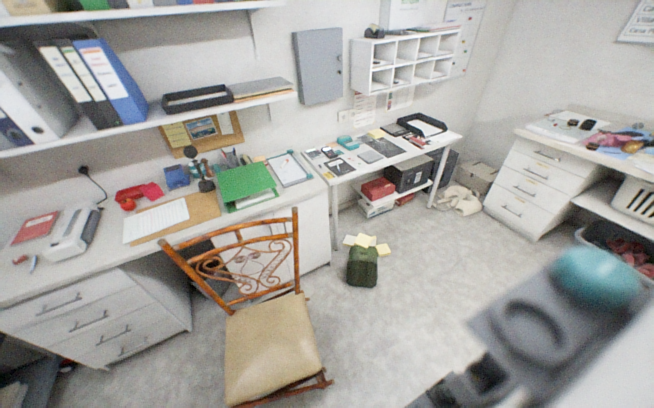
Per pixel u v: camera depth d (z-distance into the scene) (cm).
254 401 106.5
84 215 118.0
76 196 133.4
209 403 131.3
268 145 169.0
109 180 136.3
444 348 145.2
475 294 170.0
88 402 134.6
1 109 82.4
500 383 46.4
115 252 107.2
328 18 140.1
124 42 107.8
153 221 120.0
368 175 236.6
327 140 189.8
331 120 180.9
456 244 204.7
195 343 155.4
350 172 155.8
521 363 25.3
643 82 155.0
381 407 125.9
